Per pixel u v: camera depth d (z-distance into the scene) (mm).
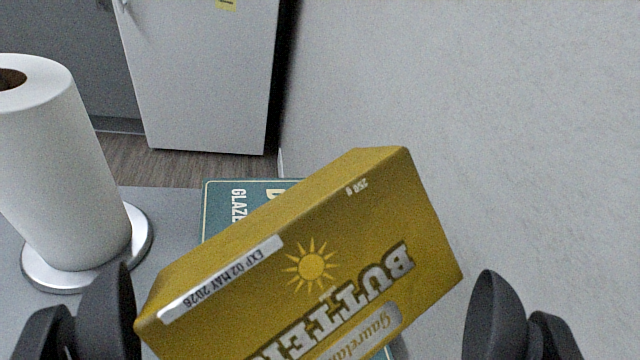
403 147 98
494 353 79
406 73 384
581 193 180
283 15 1730
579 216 180
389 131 422
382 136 443
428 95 336
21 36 1155
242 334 86
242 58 1240
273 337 89
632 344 154
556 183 195
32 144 231
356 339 99
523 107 220
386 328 103
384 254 99
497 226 238
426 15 346
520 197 219
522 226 217
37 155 239
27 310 325
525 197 215
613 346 161
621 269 160
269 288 87
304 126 1030
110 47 1227
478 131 261
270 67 1286
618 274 161
